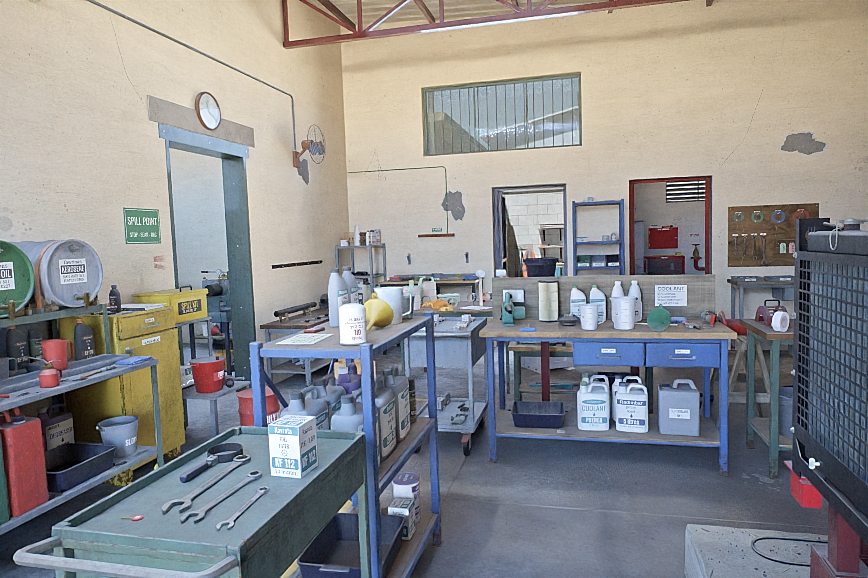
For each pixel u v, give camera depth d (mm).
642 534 2830
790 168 6773
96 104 3922
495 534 2877
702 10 6851
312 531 1479
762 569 2119
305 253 6838
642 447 3972
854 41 6516
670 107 7022
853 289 1485
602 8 5588
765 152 6821
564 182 7389
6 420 2626
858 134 6583
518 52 7387
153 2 4459
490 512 3108
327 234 7433
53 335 3536
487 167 7603
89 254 3292
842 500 1512
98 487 3607
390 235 7995
